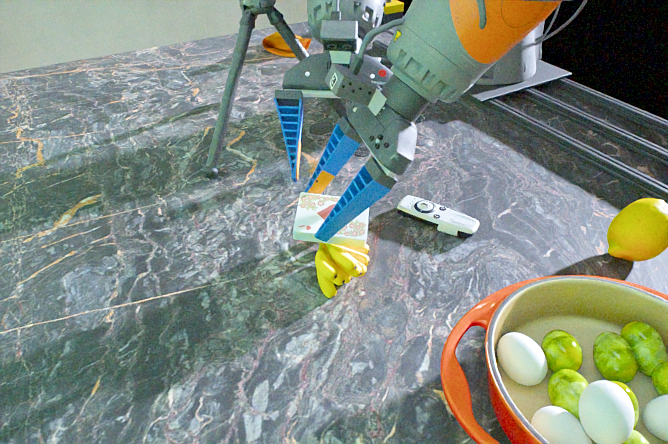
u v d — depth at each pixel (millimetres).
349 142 639
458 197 812
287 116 664
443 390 486
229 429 496
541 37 1191
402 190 823
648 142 926
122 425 497
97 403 515
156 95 1077
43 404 512
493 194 821
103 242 707
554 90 1147
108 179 828
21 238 709
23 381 532
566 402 486
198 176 841
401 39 533
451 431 500
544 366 520
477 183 844
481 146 941
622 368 520
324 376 546
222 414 509
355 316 613
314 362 560
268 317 608
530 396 527
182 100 1062
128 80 1134
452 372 496
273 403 519
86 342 573
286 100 671
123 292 634
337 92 533
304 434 494
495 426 505
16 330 584
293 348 574
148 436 489
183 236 721
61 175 833
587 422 450
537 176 865
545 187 840
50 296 626
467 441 493
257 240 718
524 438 449
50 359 554
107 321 598
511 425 464
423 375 550
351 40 607
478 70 533
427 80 531
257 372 548
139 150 901
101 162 867
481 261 695
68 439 485
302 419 506
